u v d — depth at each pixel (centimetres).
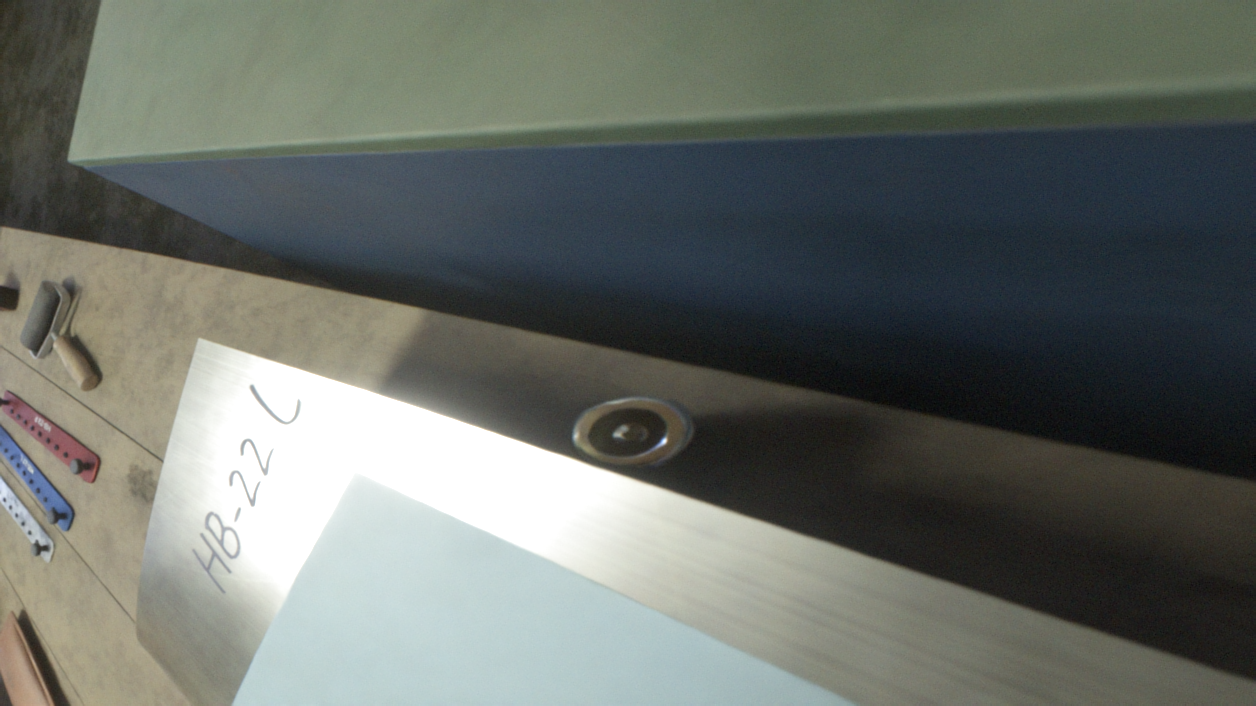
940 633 9.0
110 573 60.7
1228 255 8.1
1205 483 12.1
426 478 17.1
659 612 12.4
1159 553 12.7
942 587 8.9
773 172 10.1
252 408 23.7
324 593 21.8
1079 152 7.1
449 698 17.7
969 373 17.6
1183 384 13.1
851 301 14.9
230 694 30.8
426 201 18.5
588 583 13.6
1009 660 8.4
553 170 13.0
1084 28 6.3
